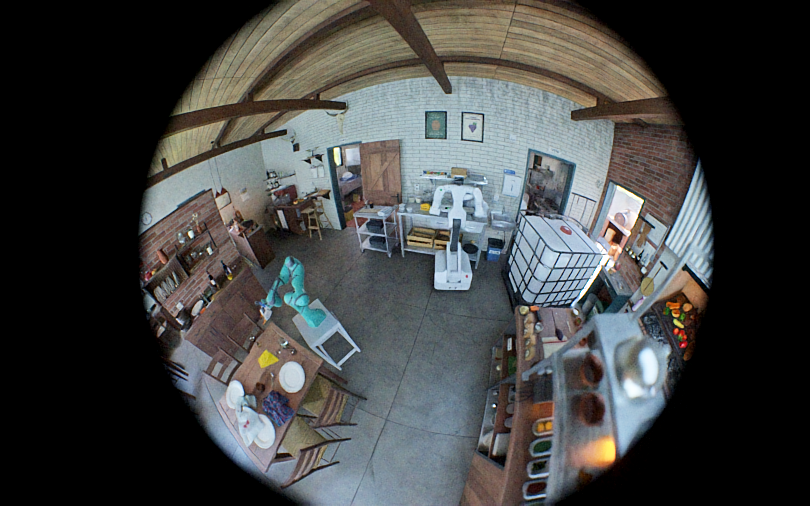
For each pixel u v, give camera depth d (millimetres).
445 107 2071
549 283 1696
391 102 2165
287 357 896
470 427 984
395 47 879
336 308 2227
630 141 890
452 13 381
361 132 2584
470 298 2443
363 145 2675
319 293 2424
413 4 298
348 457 615
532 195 4484
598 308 1527
